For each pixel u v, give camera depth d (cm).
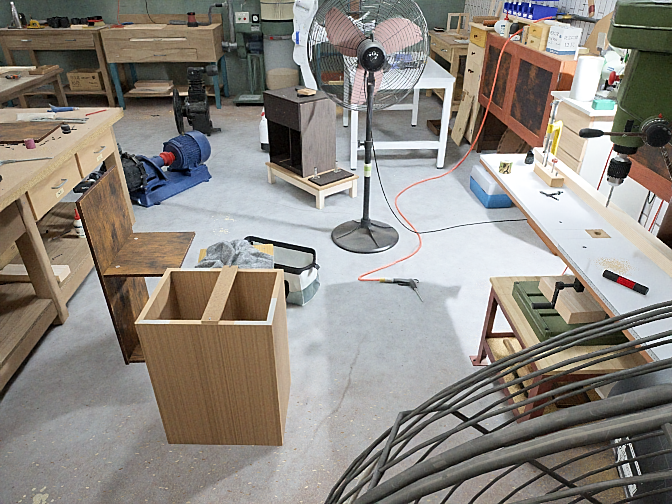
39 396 185.5
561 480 29.7
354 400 183.2
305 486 153.0
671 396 14.3
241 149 435.9
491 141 428.1
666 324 115.5
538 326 151.9
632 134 124.8
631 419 14.4
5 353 184.5
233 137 466.7
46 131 234.8
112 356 204.4
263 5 523.5
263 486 153.0
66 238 262.7
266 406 155.8
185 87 582.5
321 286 248.7
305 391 187.2
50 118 260.6
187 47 524.5
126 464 160.0
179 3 562.0
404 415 25.9
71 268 236.5
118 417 176.7
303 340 212.8
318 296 241.1
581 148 242.5
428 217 316.6
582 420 15.7
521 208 176.3
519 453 16.0
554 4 356.1
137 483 154.1
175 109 449.5
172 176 363.1
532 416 151.7
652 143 123.9
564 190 184.6
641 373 24.1
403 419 24.9
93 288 247.8
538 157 212.0
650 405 14.7
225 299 146.7
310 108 314.3
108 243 183.0
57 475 156.6
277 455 162.7
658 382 44.0
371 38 240.0
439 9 573.8
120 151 309.7
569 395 25.9
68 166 227.8
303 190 355.5
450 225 306.7
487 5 496.1
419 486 18.3
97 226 174.3
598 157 244.0
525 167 205.8
